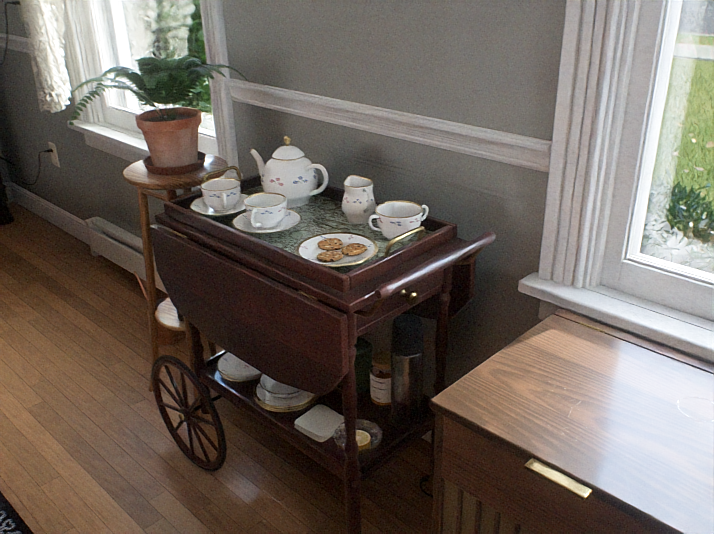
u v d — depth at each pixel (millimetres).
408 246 1365
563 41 1287
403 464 1894
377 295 1187
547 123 1393
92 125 2811
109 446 1987
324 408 1669
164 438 2013
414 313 1668
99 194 3051
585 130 1324
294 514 1739
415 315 1559
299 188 1604
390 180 1757
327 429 1599
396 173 1735
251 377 1796
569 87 1312
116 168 2846
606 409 1128
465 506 1215
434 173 1647
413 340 1523
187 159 1845
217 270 1477
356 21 1662
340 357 1264
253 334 1459
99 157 2926
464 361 1785
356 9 1649
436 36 1513
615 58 1254
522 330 1615
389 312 1382
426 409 1676
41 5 2518
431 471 1740
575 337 1328
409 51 1579
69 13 2657
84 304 2761
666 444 1049
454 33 1478
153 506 1774
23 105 3335
